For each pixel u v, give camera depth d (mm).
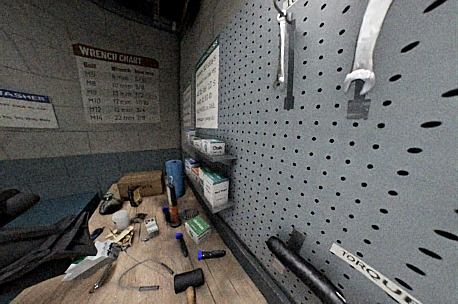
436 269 83
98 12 656
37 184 659
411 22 81
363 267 112
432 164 77
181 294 288
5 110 559
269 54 211
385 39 89
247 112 287
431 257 83
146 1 1682
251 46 247
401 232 90
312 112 162
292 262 164
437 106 75
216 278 343
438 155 76
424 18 78
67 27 607
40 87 597
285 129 205
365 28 81
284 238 219
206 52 457
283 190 219
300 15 146
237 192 358
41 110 611
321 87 146
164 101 1056
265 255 268
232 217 398
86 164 799
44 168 663
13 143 589
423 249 84
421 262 86
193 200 802
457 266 78
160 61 955
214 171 441
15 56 550
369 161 109
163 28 883
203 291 301
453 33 72
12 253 171
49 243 187
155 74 959
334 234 141
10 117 568
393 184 92
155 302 264
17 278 172
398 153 89
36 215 536
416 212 84
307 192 179
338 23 113
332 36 120
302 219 187
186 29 803
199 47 588
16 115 575
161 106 1051
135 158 1013
